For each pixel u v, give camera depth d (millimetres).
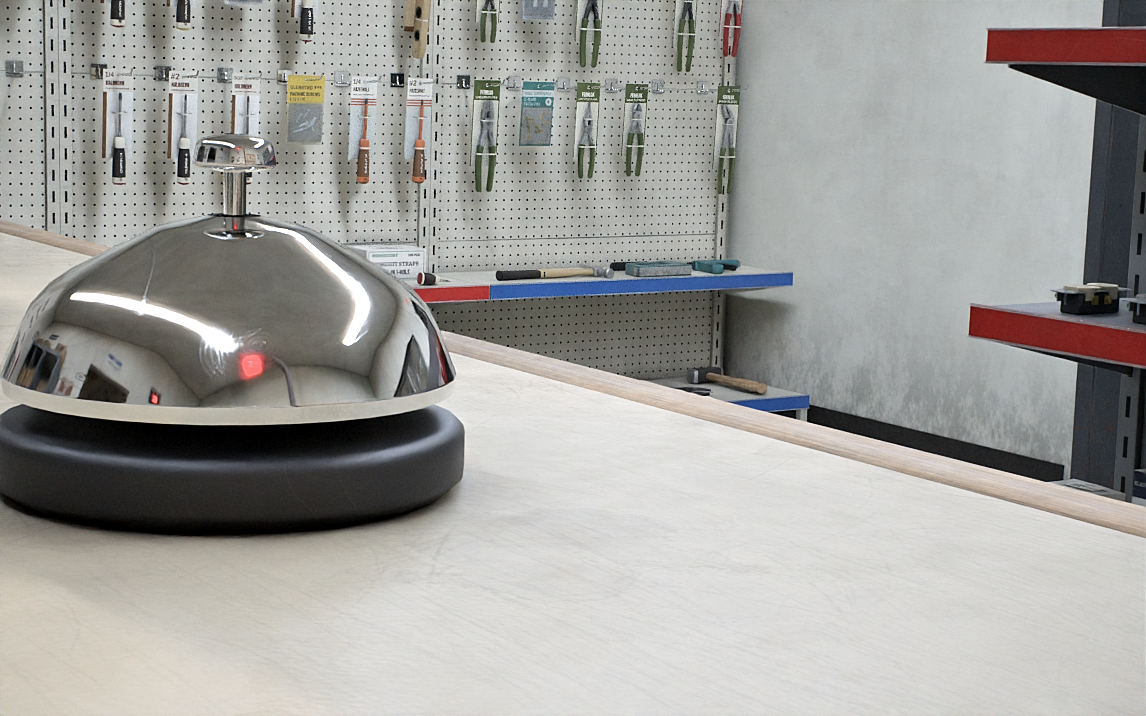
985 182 5078
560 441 434
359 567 321
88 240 4803
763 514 369
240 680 262
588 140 5424
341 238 5177
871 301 5447
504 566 325
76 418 363
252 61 4978
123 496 337
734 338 5950
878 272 5419
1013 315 2276
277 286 349
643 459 417
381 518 355
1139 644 293
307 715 249
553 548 338
